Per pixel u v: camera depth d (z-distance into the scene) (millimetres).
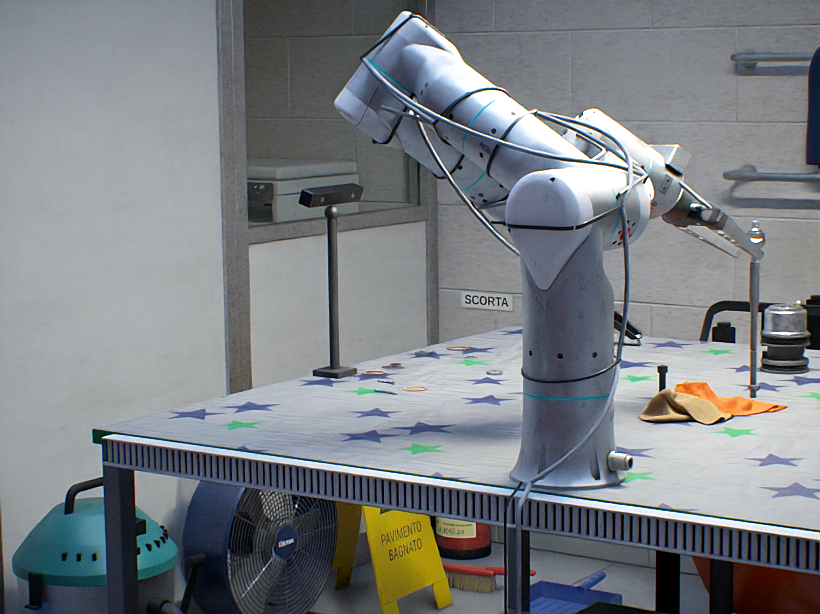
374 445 2733
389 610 4583
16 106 4003
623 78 4986
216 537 4247
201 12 4483
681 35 4872
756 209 4809
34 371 4100
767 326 3316
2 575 4045
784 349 3301
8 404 4042
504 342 3716
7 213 4002
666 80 4913
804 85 4693
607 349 2450
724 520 2275
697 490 2422
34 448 4116
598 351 2436
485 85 2588
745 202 4825
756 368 3068
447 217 5368
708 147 4866
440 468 2573
